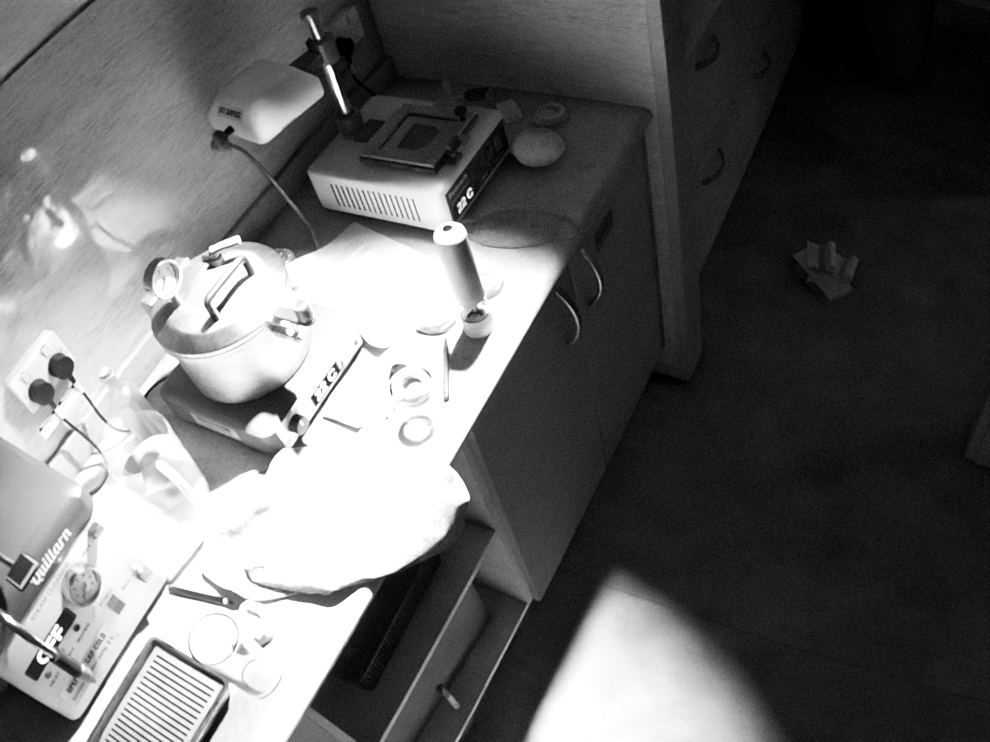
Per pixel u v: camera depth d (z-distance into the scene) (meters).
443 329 1.438
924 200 2.614
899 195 2.646
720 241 2.664
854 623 1.870
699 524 2.110
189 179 1.507
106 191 1.346
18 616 0.981
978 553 1.894
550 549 1.889
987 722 1.638
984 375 2.186
